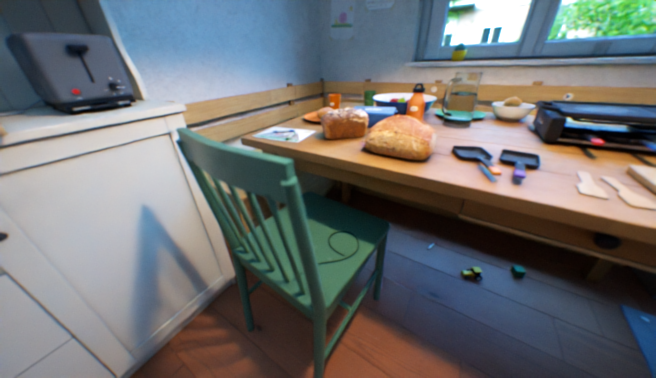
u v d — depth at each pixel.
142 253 0.727
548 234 0.507
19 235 0.498
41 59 0.519
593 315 0.945
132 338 0.762
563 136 0.683
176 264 0.834
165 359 0.853
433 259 1.232
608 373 0.774
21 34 0.493
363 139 0.799
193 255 0.885
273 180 0.350
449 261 1.216
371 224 0.829
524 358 0.820
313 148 0.734
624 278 1.093
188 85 1.125
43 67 0.525
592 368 0.788
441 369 0.799
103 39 0.596
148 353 0.847
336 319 0.964
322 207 0.935
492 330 0.906
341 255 0.703
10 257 0.494
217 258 0.980
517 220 0.530
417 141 0.585
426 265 1.198
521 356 0.826
